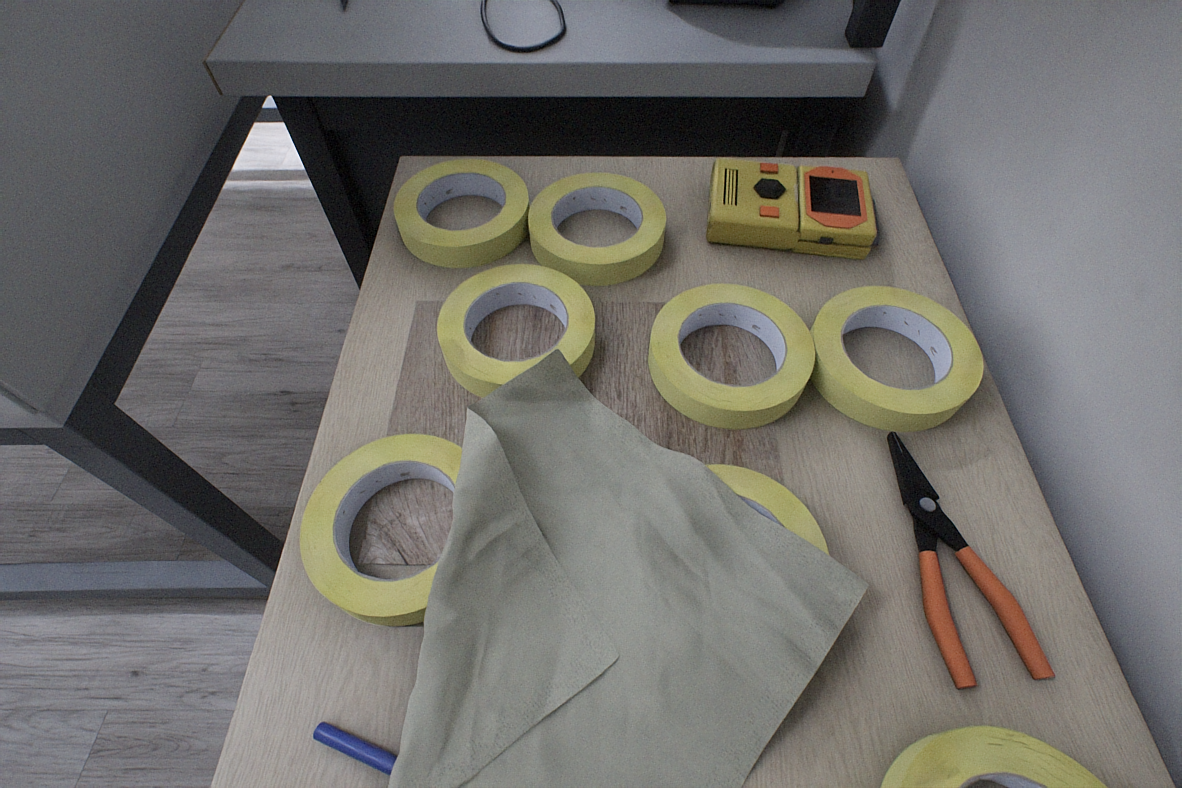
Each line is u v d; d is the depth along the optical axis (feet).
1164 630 1.120
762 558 1.171
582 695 1.108
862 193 1.711
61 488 4.453
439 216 1.828
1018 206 1.503
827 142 2.277
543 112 2.218
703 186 1.891
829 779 1.036
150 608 3.974
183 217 2.398
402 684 1.124
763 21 2.116
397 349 1.553
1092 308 1.279
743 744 1.048
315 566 1.166
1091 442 1.277
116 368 2.052
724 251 1.733
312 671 1.138
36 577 3.344
